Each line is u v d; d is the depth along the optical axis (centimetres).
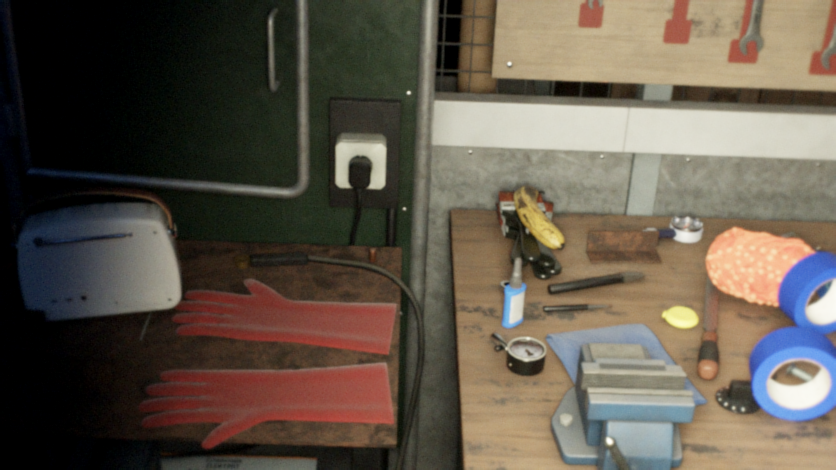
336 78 184.9
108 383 153.5
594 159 203.4
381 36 181.5
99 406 151.1
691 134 193.7
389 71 184.3
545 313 170.0
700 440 144.0
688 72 191.1
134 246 165.0
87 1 174.7
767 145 194.7
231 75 178.1
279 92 178.6
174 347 165.0
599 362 135.6
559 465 138.6
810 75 191.4
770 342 146.8
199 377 156.8
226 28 174.4
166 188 188.5
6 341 163.8
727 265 171.6
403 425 219.2
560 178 205.2
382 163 185.8
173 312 173.4
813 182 205.6
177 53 177.3
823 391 146.7
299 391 155.8
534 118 192.3
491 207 208.1
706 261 186.4
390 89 185.9
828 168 204.2
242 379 157.4
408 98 186.6
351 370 160.3
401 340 210.0
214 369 160.5
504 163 203.8
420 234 197.6
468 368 156.3
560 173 204.8
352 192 193.0
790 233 188.2
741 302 175.1
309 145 182.7
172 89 180.4
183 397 152.6
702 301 174.9
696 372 157.6
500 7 185.7
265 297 176.6
